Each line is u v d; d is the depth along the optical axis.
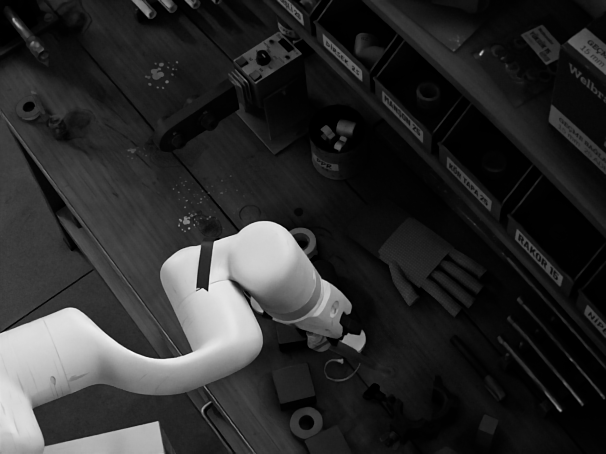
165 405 2.761
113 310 2.912
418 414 1.692
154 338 2.641
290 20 1.670
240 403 1.759
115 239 1.943
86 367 1.129
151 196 1.970
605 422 1.622
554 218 1.427
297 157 1.951
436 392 1.661
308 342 1.419
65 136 2.062
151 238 1.930
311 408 1.715
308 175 1.929
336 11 1.609
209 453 2.681
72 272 2.989
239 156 1.974
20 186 3.154
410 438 1.673
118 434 1.774
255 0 2.139
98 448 1.769
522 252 1.418
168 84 2.080
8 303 2.982
